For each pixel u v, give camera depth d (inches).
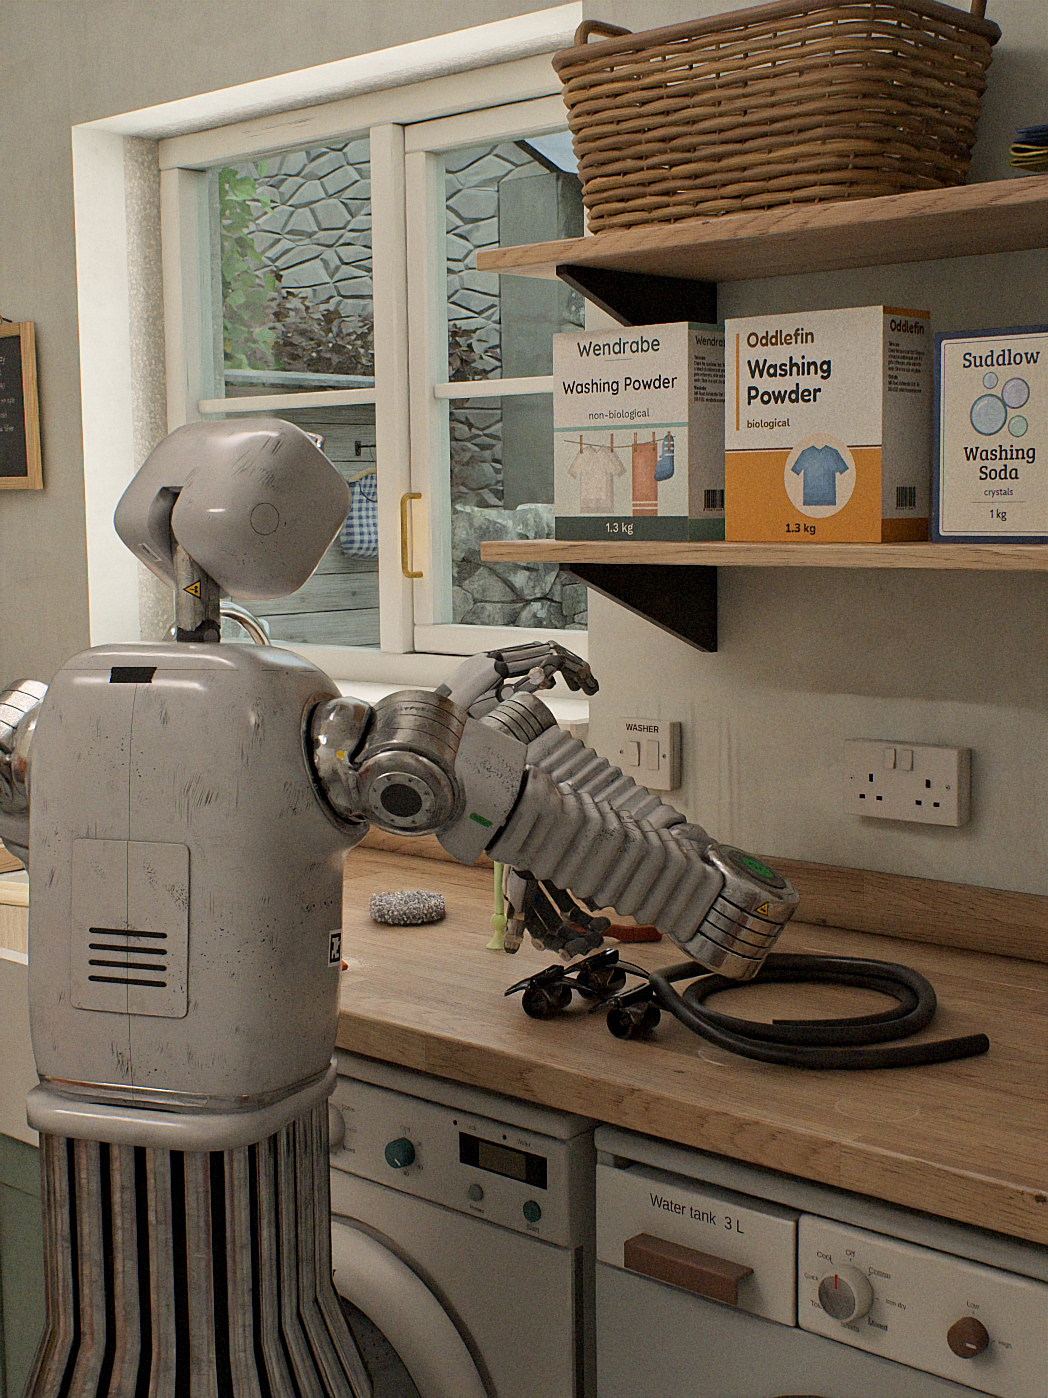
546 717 70.18
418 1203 73.29
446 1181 71.87
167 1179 58.94
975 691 80.51
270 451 60.78
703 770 90.80
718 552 74.37
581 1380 69.04
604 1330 67.18
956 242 74.40
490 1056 67.55
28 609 129.07
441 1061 69.30
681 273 83.64
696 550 75.09
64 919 60.44
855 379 72.87
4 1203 93.10
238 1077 58.88
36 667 129.01
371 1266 73.42
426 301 111.45
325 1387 62.76
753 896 62.53
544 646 76.95
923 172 72.88
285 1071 60.11
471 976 77.67
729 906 62.72
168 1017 59.14
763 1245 61.88
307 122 115.68
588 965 73.64
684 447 78.25
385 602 114.65
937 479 70.95
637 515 80.26
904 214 67.50
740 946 63.02
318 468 61.82
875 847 84.58
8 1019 89.02
